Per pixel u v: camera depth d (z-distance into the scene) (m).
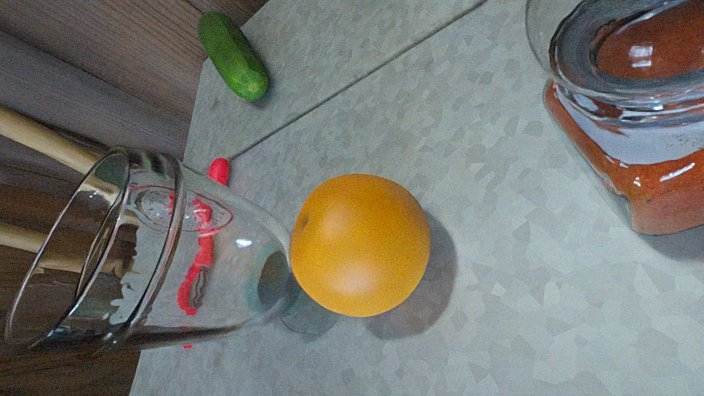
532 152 0.176
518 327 0.156
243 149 0.370
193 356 0.303
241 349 0.267
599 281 0.143
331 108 0.293
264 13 0.443
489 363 0.158
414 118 0.232
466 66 0.219
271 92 0.366
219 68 0.368
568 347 0.142
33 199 0.857
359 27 0.304
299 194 0.283
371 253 0.149
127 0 0.455
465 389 0.161
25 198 0.850
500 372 0.155
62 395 0.881
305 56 0.346
